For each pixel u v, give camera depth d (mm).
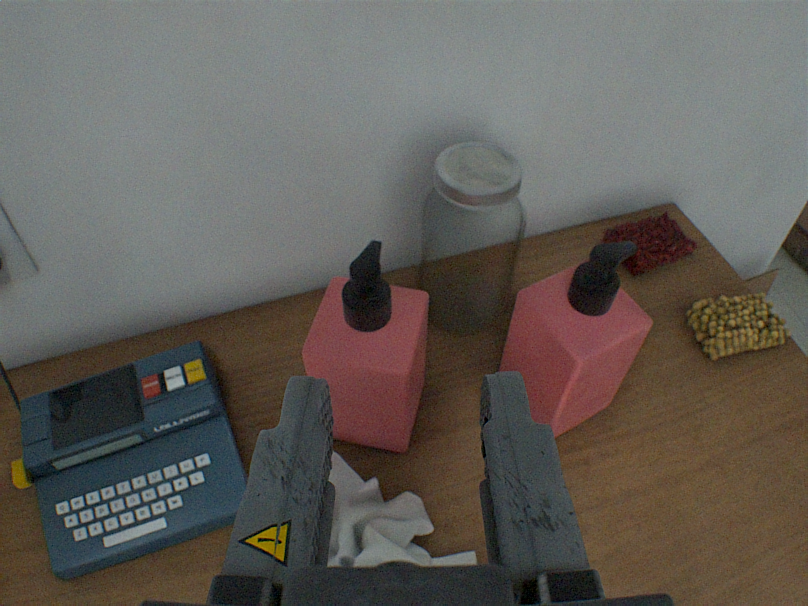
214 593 105
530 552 114
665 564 429
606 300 407
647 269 627
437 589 74
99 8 341
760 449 493
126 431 437
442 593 74
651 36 511
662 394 533
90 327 543
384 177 537
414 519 409
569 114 553
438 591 74
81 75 369
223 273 555
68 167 416
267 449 141
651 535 445
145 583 414
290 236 551
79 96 379
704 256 653
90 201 445
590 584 104
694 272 636
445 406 524
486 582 75
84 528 408
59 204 435
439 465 487
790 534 439
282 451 140
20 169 400
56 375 535
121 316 548
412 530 402
